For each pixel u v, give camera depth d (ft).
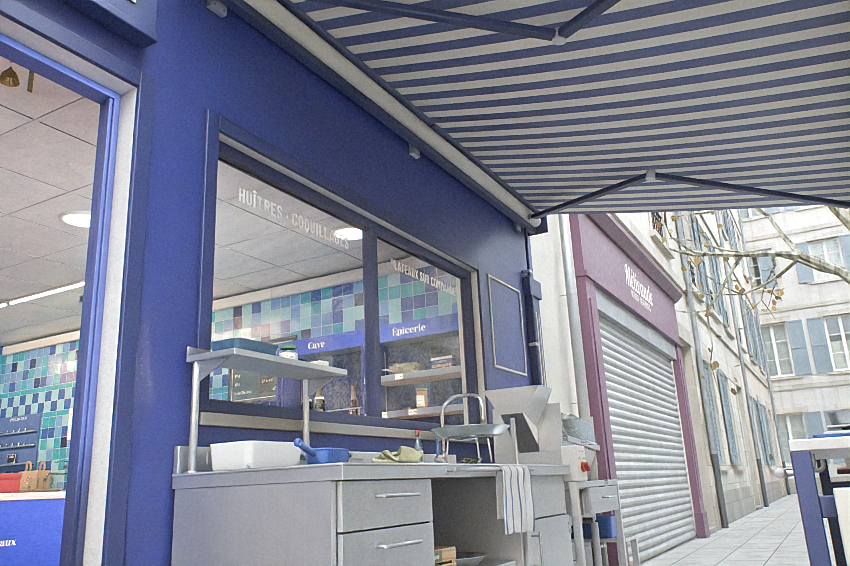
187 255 7.994
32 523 13.386
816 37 9.046
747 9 8.604
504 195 16.124
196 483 7.095
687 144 12.533
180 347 7.675
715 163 13.249
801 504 5.030
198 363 7.569
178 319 7.719
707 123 11.657
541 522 10.245
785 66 9.770
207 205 8.331
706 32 9.154
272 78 9.949
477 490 10.141
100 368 7.040
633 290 26.760
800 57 9.527
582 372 18.849
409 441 11.444
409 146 13.219
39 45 6.976
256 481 6.727
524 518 9.013
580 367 18.880
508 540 9.761
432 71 11.152
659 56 9.817
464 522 10.132
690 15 8.829
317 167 10.530
